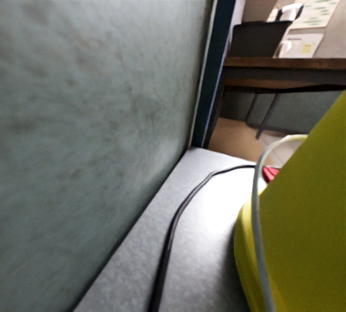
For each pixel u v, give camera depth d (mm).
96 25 55
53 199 58
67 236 70
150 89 107
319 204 57
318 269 53
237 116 2928
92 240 90
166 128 166
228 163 264
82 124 61
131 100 89
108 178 89
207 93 259
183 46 146
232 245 120
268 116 1329
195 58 200
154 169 165
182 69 162
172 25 112
